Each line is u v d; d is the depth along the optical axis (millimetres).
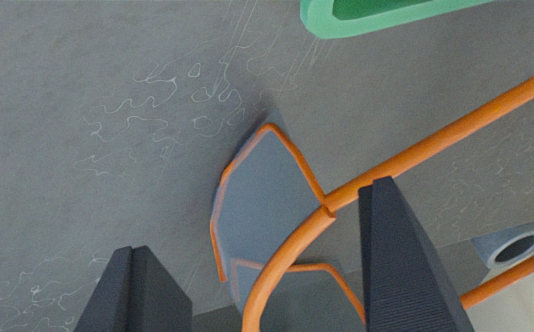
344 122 481
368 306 145
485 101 510
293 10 415
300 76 446
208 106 438
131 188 459
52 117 409
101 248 483
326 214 427
